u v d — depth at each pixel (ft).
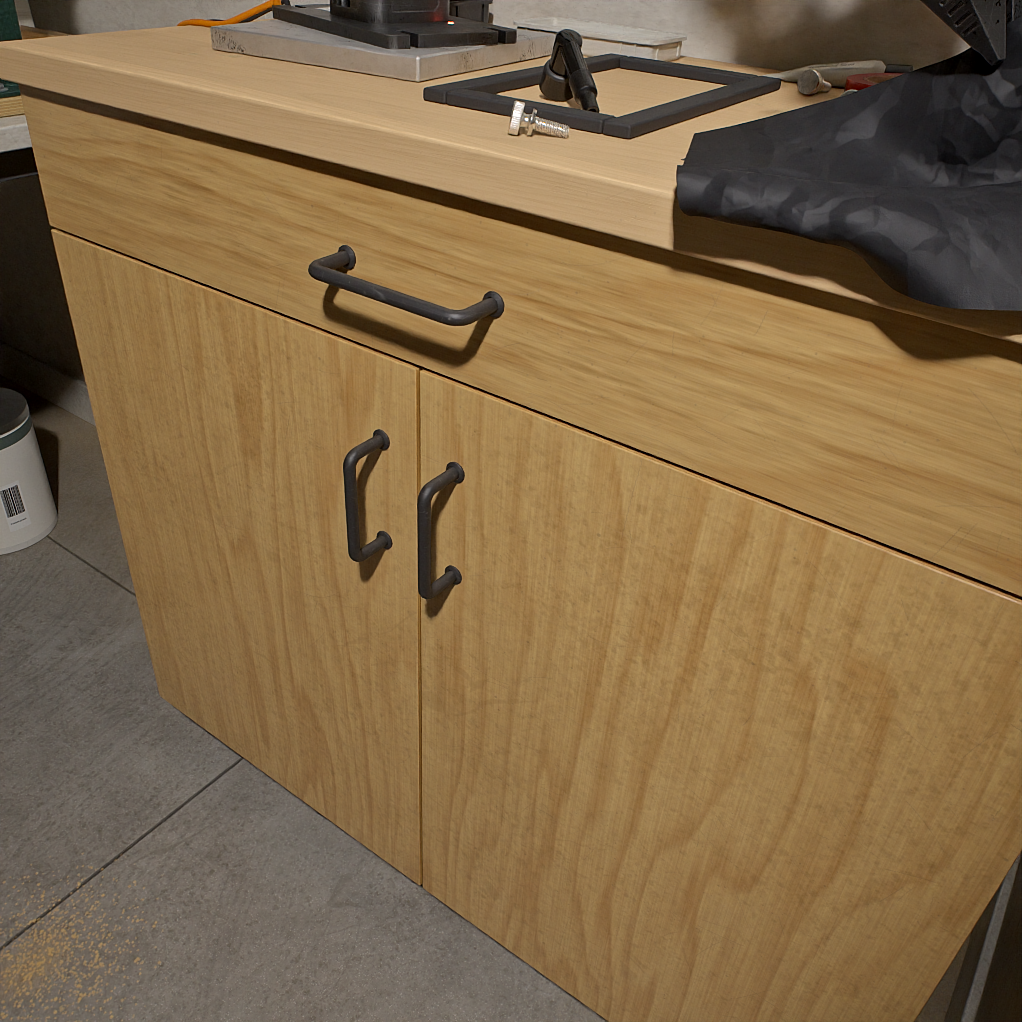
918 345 1.411
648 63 2.541
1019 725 1.591
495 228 1.792
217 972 3.261
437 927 3.452
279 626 3.028
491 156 1.677
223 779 3.968
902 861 1.885
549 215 1.659
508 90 2.196
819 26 2.644
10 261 6.184
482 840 2.859
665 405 1.739
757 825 2.095
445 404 2.094
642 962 2.629
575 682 2.254
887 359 1.449
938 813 1.778
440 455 2.181
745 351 1.591
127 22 4.416
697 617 1.926
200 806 3.845
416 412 2.168
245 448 2.674
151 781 3.937
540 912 2.844
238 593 3.097
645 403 1.764
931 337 1.394
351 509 2.271
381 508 2.411
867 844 1.922
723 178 1.373
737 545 1.783
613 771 2.320
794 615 1.775
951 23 1.403
